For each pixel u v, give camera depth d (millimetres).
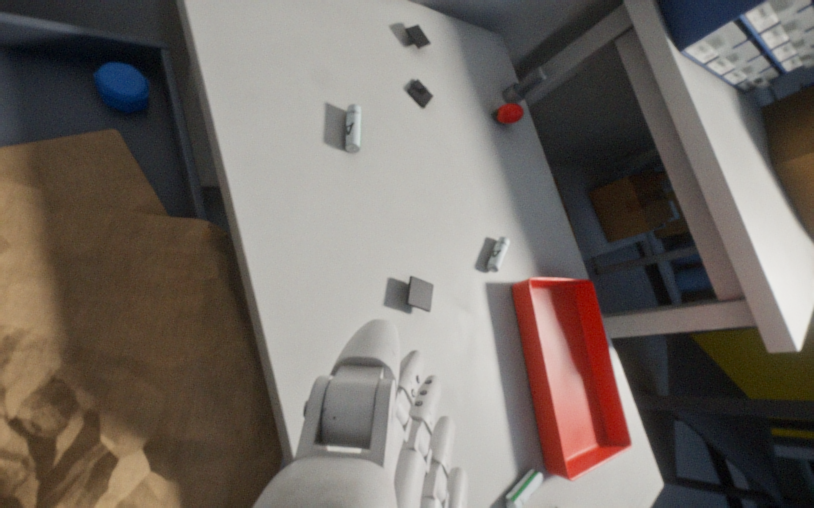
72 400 253
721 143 545
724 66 653
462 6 561
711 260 555
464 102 505
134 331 280
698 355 1404
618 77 972
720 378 1470
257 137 312
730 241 504
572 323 504
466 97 511
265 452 300
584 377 485
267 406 307
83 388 258
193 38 304
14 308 251
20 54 294
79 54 313
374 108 402
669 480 1790
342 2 419
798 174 780
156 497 244
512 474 373
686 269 2572
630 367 1992
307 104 352
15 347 246
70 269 273
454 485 166
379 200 370
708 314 560
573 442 436
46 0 383
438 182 429
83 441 244
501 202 491
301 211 317
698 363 1383
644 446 530
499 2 575
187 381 277
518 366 422
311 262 309
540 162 581
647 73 582
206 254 304
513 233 487
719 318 550
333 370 73
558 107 1054
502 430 381
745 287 499
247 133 308
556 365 458
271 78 336
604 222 1571
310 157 337
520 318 436
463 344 383
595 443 460
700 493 2058
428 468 145
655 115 582
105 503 229
